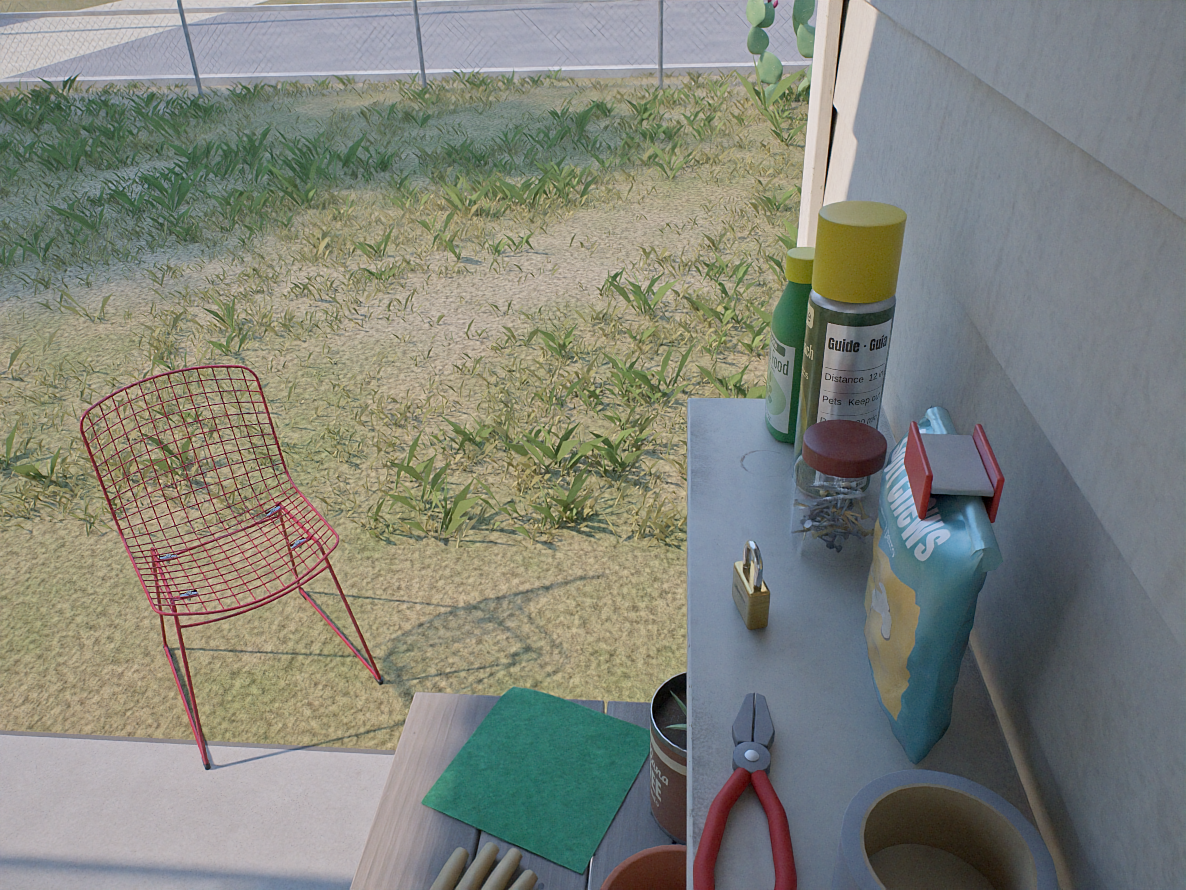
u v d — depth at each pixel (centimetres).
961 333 72.1
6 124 890.7
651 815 111.5
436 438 350.6
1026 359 56.7
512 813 112.1
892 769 55.6
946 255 74.0
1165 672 41.3
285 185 653.9
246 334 429.3
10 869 200.8
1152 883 41.1
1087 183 50.3
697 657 64.1
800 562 72.5
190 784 218.3
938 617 49.4
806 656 63.8
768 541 74.9
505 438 351.2
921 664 51.6
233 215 603.0
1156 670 42.0
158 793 216.4
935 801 49.3
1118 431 45.0
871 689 61.0
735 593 67.9
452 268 504.4
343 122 833.1
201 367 232.7
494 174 627.7
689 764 56.4
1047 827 53.6
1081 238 50.6
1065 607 51.3
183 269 521.3
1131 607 44.5
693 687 61.7
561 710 125.7
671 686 109.5
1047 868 44.5
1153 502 41.5
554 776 116.5
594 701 127.3
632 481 312.8
